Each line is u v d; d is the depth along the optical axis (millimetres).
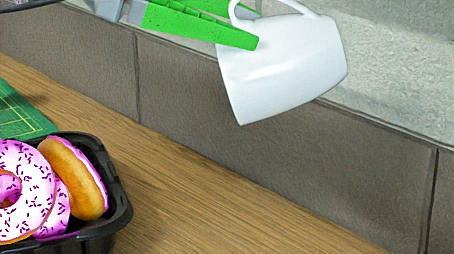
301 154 915
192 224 897
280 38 661
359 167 851
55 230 820
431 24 730
